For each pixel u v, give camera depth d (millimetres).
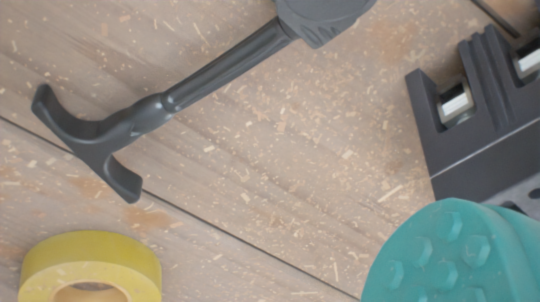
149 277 453
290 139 411
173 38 361
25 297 456
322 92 390
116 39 359
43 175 416
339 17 327
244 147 412
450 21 365
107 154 379
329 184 437
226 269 483
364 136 413
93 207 436
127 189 394
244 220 453
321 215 454
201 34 361
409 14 361
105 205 436
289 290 503
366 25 363
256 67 376
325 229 463
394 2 355
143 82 378
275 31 341
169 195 434
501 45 361
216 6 351
